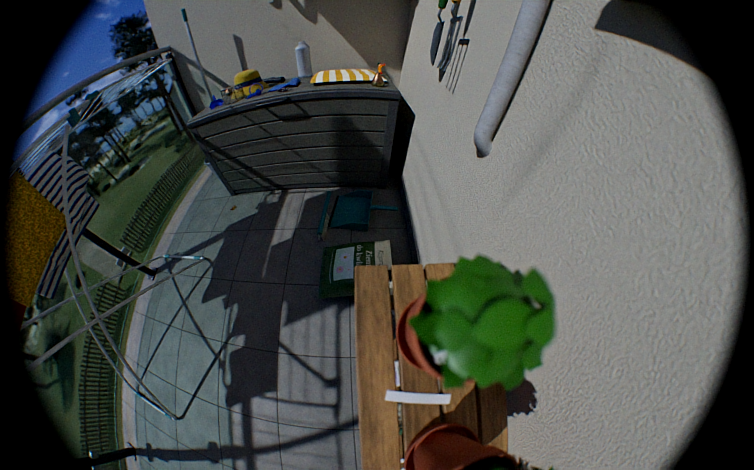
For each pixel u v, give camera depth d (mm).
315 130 698
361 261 634
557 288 153
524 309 77
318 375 536
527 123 176
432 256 599
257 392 458
